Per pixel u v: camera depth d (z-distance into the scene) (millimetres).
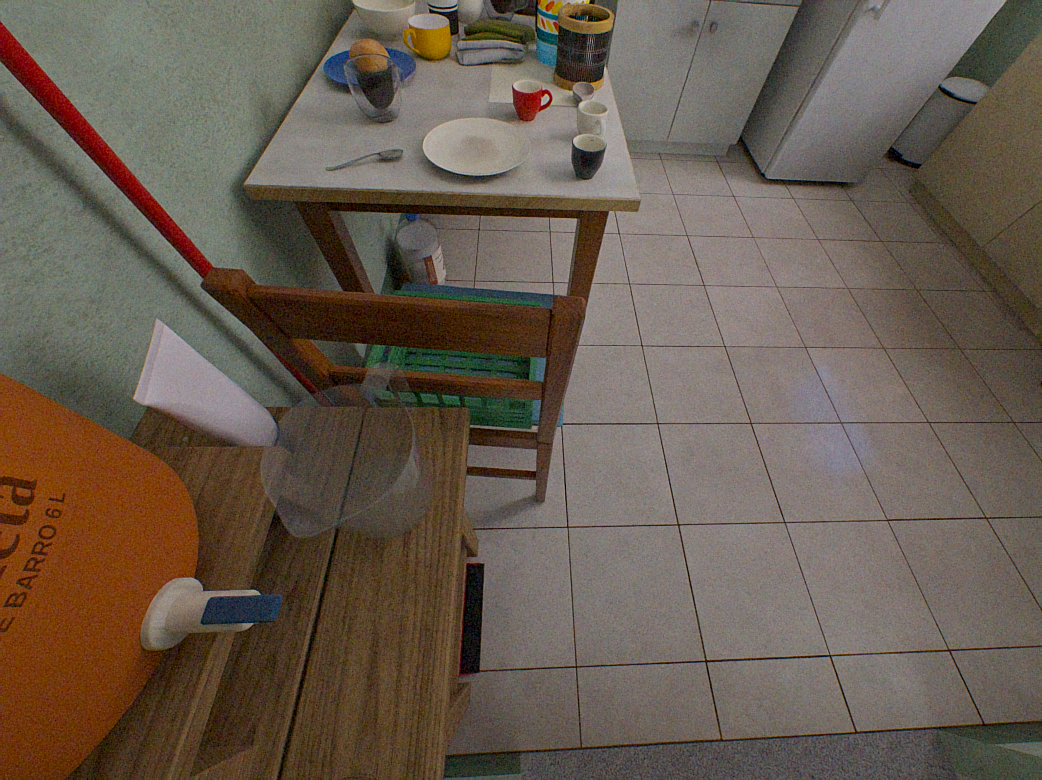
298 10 861
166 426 466
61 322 417
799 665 980
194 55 586
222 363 643
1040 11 1933
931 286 1758
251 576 295
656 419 1324
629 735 891
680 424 1318
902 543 1153
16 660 160
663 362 1450
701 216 1933
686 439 1290
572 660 958
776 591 1065
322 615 376
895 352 1540
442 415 494
